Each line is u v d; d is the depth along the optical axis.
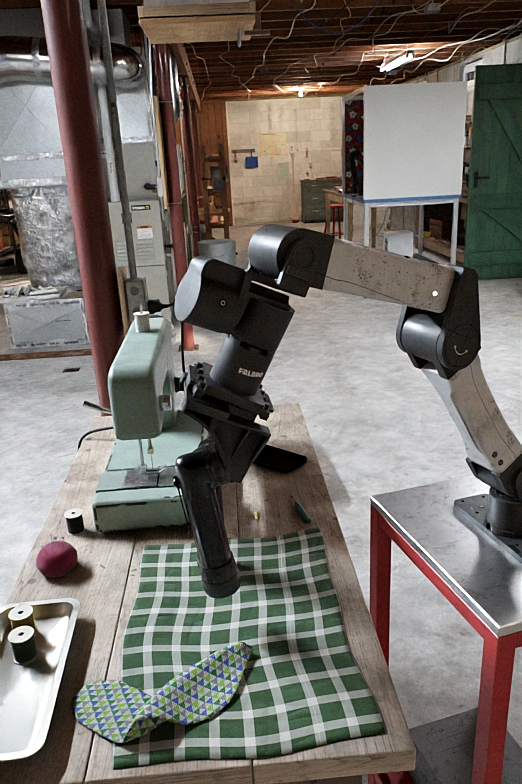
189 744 0.672
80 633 0.842
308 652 0.788
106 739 0.685
